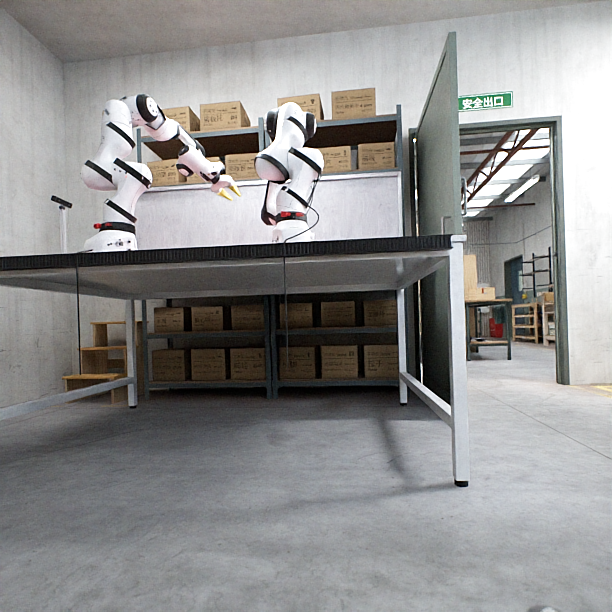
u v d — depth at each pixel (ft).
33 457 5.493
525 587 2.539
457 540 3.105
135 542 3.216
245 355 9.543
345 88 10.577
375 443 5.663
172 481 4.480
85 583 2.711
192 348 10.168
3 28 9.496
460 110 10.238
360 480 4.348
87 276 5.792
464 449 4.089
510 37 10.105
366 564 2.832
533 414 7.076
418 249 3.995
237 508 3.766
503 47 10.125
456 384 4.094
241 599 2.507
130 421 7.486
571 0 9.802
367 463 4.867
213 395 10.079
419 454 5.138
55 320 10.873
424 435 5.985
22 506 3.947
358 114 9.224
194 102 11.046
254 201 8.584
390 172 8.251
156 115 5.279
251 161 9.559
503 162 20.505
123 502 3.971
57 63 11.257
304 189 4.668
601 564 2.751
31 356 10.019
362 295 10.546
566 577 2.625
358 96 9.226
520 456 4.949
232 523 3.481
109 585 2.683
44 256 4.372
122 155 5.018
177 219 8.746
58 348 10.951
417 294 10.376
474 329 20.887
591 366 9.917
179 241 8.743
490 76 10.163
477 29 10.195
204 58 11.010
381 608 2.391
